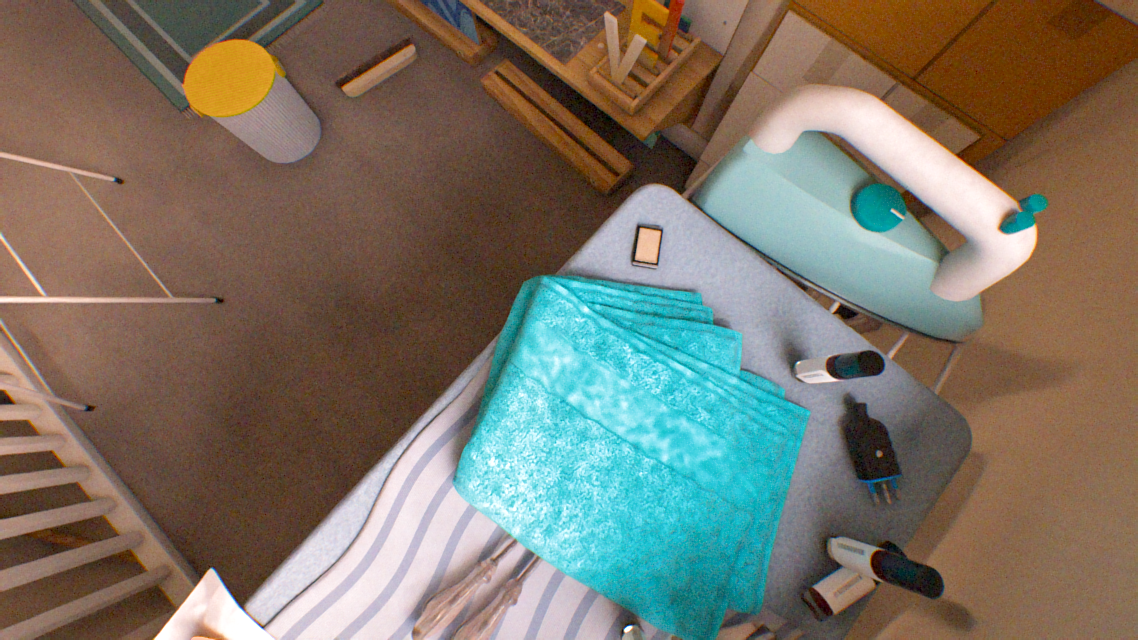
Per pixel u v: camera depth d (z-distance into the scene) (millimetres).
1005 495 359
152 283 1312
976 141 760
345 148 1407
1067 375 392
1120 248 448
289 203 1366
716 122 1211
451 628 322
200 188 1381
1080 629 261
